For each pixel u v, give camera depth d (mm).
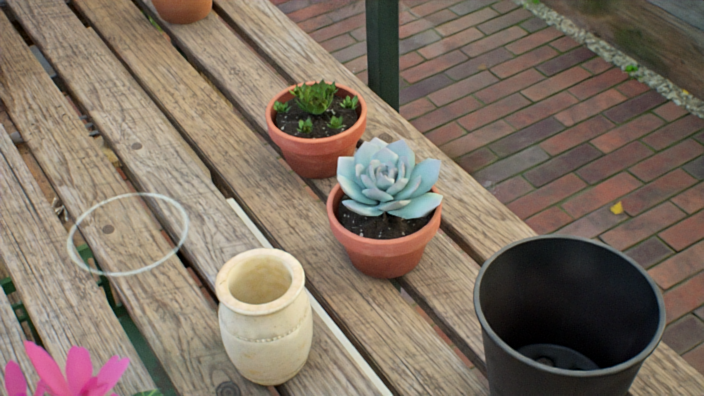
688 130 2211
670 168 2113
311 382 734
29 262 848
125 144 972
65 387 408
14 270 841
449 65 2459
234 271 697
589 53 2471
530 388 629
